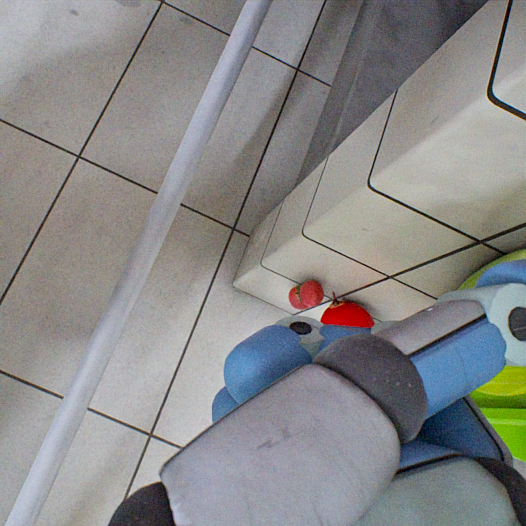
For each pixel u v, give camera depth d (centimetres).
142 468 54.2
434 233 33.7
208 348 58.9
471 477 7.5
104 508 52.5
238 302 61.1
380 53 62.2
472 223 31.1
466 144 25.4
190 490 6.7
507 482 7.7
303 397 7.5
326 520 6.5
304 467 6.7
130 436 54.8
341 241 39.6
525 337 8.9
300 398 7.5
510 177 26.3
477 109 23.3
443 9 66.2
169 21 69.1
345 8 76.1
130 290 46.8
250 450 6.9
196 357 58.4
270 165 66.7
